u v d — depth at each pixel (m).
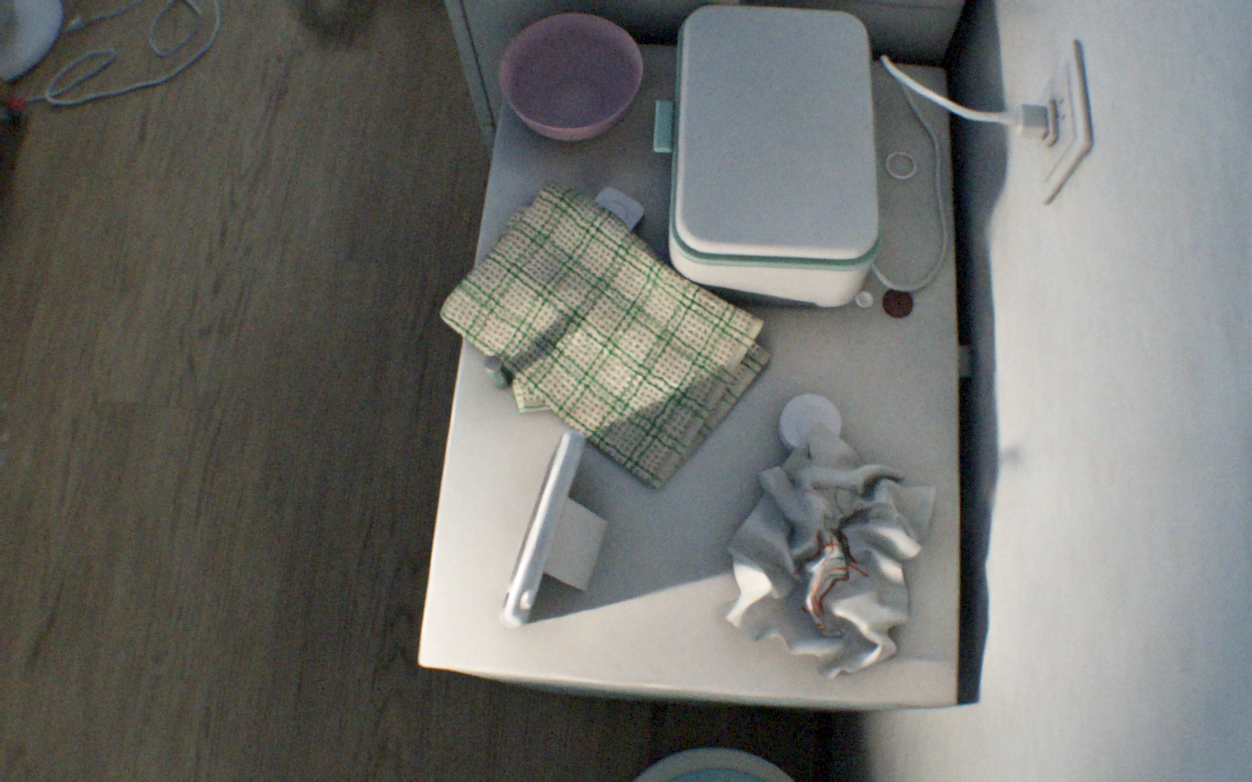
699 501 0.815
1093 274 0.611
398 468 1.651
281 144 1.853
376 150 1.844
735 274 0.805
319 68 1.908
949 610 0.784
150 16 1.965
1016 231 0.774
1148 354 0.525
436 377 1.700
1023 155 0.764
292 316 1.740
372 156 1.840
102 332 1.736
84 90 1.909
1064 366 0.653
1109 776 0.520
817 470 0.782
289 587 1.589
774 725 1.515
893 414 0.836
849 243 0.771
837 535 0.803
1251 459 0.412
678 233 0.792
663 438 0.826
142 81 1.911
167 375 1.708
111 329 1.738
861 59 0.826
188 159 1.848
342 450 1.661
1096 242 0.609
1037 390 0.703
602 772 1.495
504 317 0.845
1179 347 0.489
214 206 1.814
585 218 0.854
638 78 0.890
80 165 1.851
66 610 1.576
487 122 1.157
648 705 1.527
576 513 0.771
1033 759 0.638
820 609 0.779
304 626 1.569
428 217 1.797
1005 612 0.731
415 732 1.516
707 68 0.824
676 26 0.960
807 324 0.862
